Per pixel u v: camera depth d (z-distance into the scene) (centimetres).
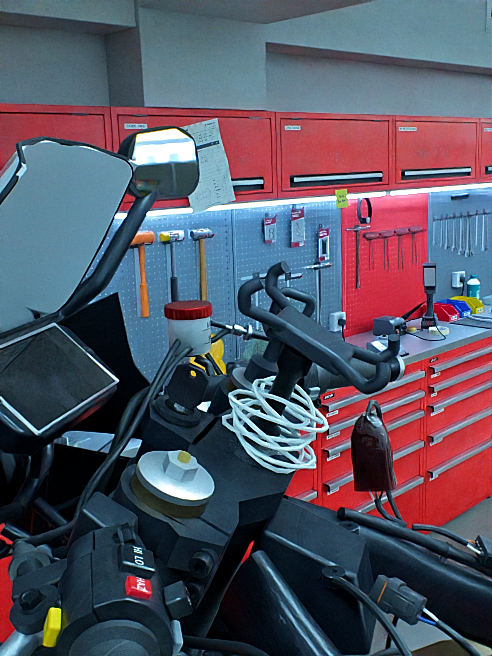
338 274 378.2
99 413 81.6
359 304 392.7
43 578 40.7
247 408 53.8
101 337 76.4
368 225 389.7
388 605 51.9
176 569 47.9
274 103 336.9
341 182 332.5
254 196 295.4
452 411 380.9
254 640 53.0
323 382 78.3
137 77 265.3
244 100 296.6
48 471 71.0
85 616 35.3
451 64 397.4
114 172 64.6
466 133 392.5
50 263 69.7
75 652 34.8
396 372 90.0
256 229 335.7
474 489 406.4
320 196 325.3
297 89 345.7
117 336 76.2
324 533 58.5
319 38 323.9
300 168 311.1
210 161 276.3
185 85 276.2
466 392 383.0
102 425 82.5
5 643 38.0
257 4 260.9
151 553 38.6
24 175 58.7
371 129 339.3
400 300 417.2
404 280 417.5
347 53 343.4
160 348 307.2
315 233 362.7
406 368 348.2
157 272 301.4
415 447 356.0
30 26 253.9
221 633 84.2
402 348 349.3
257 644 52.8
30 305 72.1
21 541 45.9
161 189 83.7
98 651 34.2
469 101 443.9
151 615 36.0
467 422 386.4
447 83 426.4
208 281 320.3
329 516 64.3
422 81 410.1
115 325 75.6
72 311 78.9
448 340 375.4
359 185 338.4
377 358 57.1
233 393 57.1
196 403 58.1
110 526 41.5
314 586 55.7
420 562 67.3
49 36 260.5
